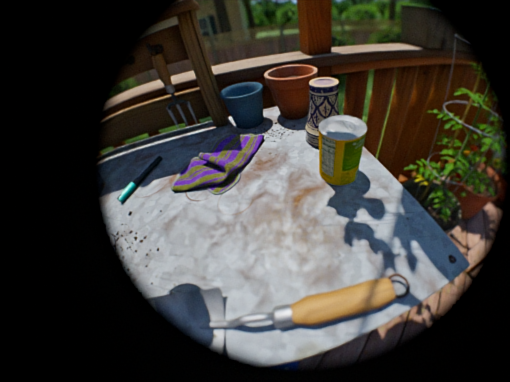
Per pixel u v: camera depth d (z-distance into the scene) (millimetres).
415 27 657
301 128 485
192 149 448
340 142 262
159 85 499
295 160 387
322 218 279
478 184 632
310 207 296
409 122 1022
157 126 499
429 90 856
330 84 338
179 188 335
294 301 198
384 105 835
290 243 253
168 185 356
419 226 255
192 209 307
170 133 526
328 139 269
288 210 294
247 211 298
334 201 301
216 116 500
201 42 390
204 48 415
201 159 356
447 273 200
